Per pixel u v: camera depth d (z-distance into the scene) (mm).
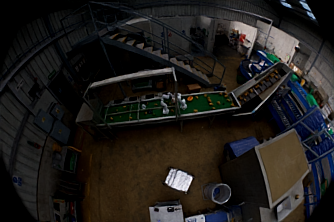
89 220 1458
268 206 652
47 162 1606
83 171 2426
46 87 1959
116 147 2983
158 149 2930
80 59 3666
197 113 2539
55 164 1827
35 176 985
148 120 2495
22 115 1024
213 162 2594
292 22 3594
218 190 1864
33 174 944
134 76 1828
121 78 1832
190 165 2608
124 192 2181
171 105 2753
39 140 1542
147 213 1856
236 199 1458
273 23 5518
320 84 2885
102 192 2110
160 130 3293
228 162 1947
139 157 2799
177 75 4947
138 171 2556
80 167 2494
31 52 1068
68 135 2719
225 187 1681
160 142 3057
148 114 2660
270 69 2426
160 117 2529
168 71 1846
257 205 859
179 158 2745
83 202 1794
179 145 2972
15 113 766
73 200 1471
